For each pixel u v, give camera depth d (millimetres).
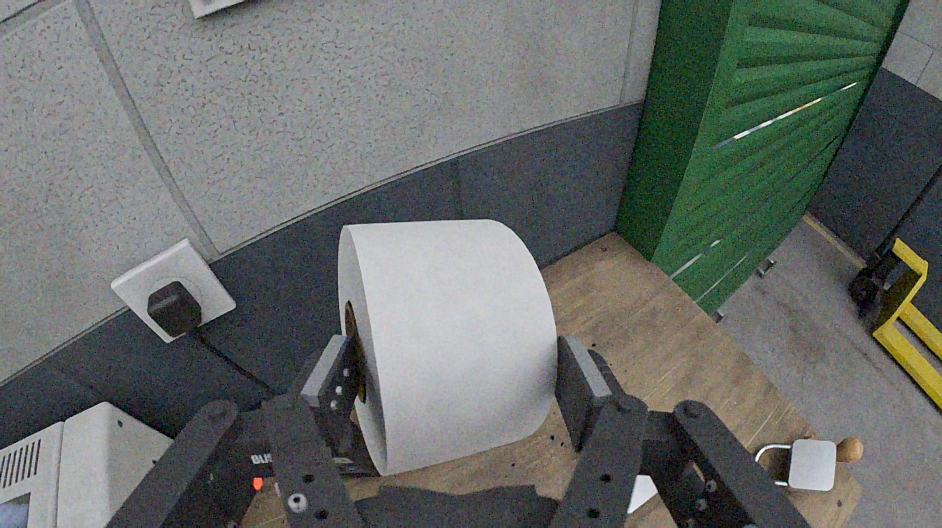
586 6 285
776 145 687
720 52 291
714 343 439
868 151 1393
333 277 350
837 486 278
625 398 88
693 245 739
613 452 66
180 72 165
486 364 113
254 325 330
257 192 252
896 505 748
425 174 331
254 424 81
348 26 209
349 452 275
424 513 59
